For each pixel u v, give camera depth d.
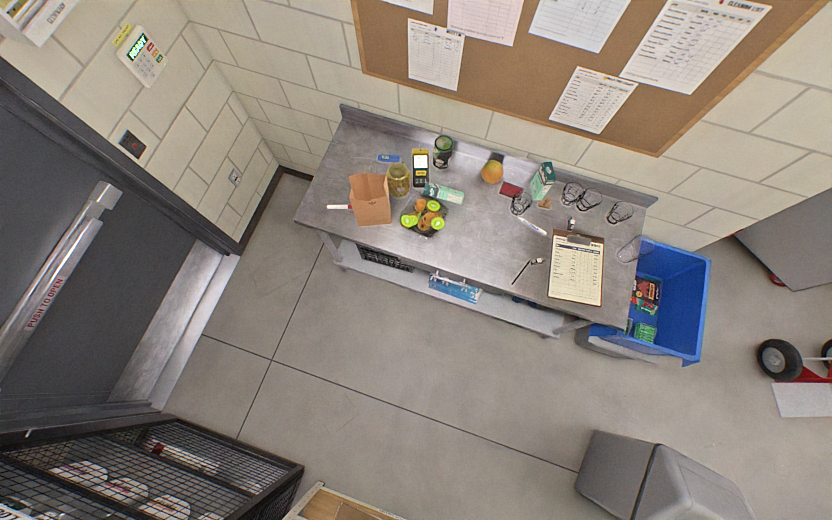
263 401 2.295
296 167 2.614
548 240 1.660
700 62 1.041
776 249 2.334
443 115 1.622
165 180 1.752
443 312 2.468
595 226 1.682
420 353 2.388
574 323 1.907
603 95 1.239
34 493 1.196
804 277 2.290
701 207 1.617
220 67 1.837
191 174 1.897
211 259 2.438
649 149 1.388
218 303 2.473
